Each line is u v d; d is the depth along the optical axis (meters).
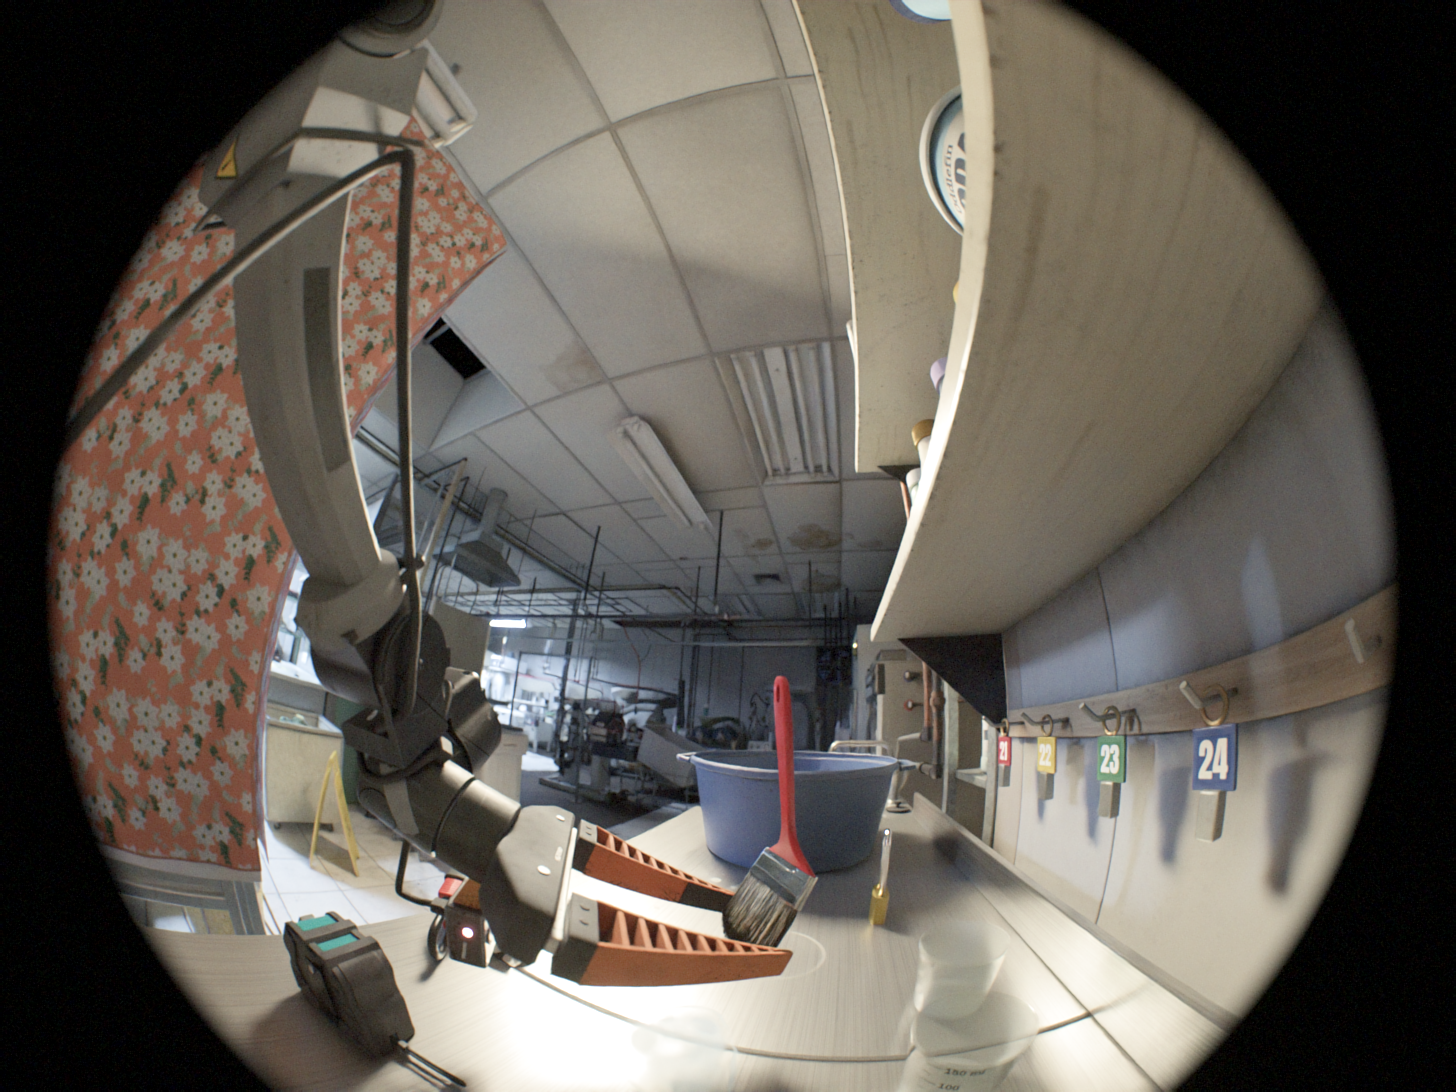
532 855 0.136
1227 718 0.077
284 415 0.057
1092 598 0.267
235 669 0.147
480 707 0.214
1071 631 0.306
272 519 0.194
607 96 0.486
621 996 0.167
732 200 0.939
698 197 0.928
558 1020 0.124
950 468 0.178
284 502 0.076
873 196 0.229
